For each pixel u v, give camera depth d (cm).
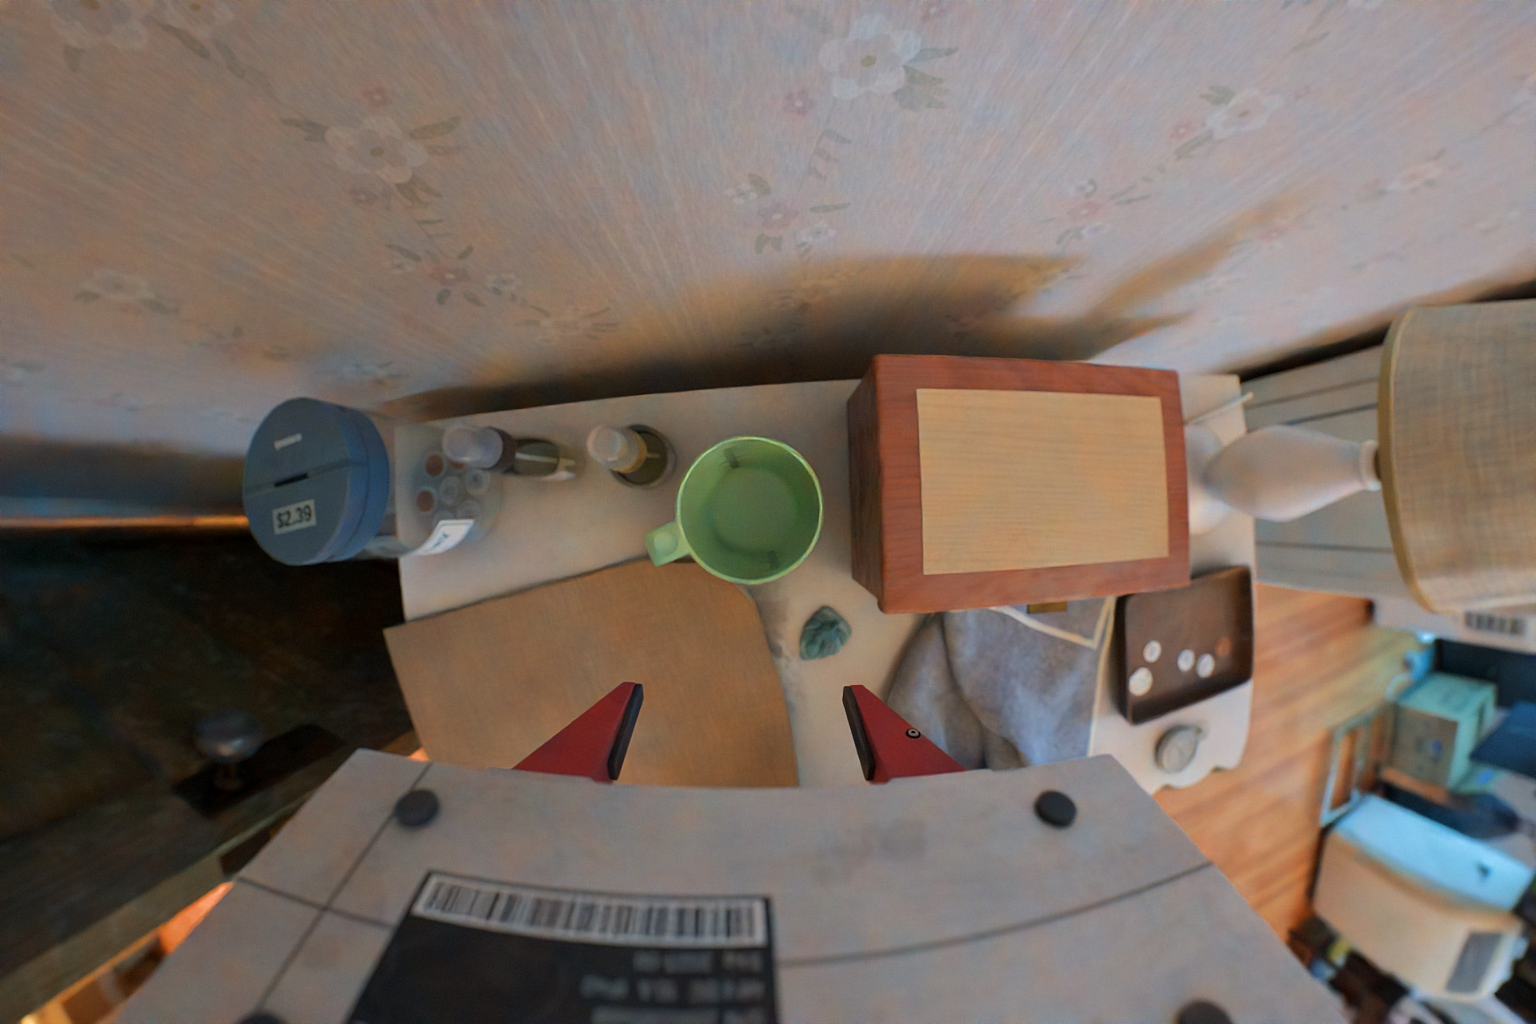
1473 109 7.9
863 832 5.4
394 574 84.1
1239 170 16.7
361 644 52.5
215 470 42.4
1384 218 18.0
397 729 39.3
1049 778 6.2
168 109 6.6
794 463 29.6
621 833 5.2
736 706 34.3
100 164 6.5
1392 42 7.2
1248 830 114.8
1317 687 117.2
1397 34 6.8
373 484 21.2
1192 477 34.5
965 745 35.1
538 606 34.1
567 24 9.7
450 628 34.0
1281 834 115.2
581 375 40.1
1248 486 27.8
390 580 78.6
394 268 18.6
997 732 32.8
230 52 6.3
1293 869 115.0
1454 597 13.2
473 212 16.6
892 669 35.4
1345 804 111.9
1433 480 12.8
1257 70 10.6
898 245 25.1
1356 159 13.7
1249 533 36.8
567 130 13.6
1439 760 92.0
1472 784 79.0
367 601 65.9
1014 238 24.7
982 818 5.6
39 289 8.6
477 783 5.6
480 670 34.0
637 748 34.1
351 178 12.5
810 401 35.8
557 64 10.9
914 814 5.7
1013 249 26.1
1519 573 9.6
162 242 10.8
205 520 107.2
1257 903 114.1
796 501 34.5
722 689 34.4
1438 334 12.8
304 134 9.9
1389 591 42.7
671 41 11.0
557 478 32.1
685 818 5.5
